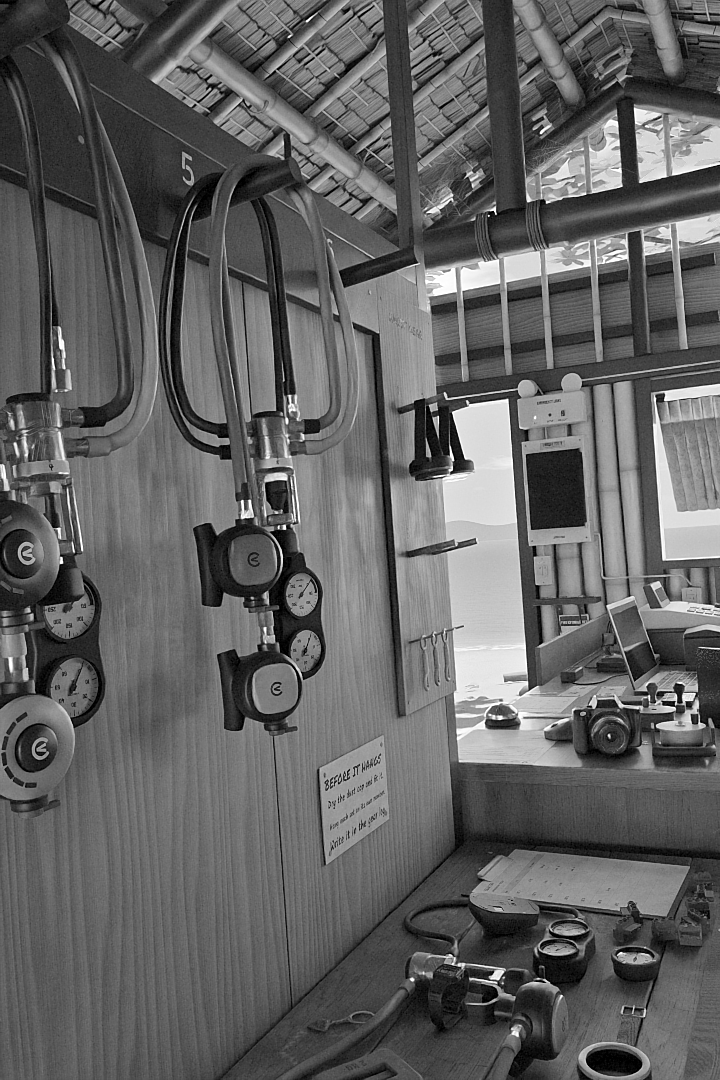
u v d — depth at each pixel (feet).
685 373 11.549
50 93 2.713
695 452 12.331
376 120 10.761
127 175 3.012
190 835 3.196
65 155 2.754
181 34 7.367
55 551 2.033
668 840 5.309
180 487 3.272
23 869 2.519
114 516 2.947
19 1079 2.461
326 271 3.240
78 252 2.874
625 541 12.123
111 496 2.940
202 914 3.229
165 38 7.378
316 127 9.963
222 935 3.328
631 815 5.395
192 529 3.321
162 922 3.032
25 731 2.017
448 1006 3.503
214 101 9.183
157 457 3.165
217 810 3.349
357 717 4.428
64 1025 2.617
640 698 7.404
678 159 31.402
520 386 12.159
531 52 11.005
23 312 2.650
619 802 5.423
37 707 2.052
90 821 2.762
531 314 12.604
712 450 12.237
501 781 5.696
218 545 2.939
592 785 5.456
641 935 4.122
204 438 3.425
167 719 3.123
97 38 7.832
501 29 6.262
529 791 5.654
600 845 5.477
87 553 2.824
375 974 3.923
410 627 4.983
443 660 5.402
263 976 3.551
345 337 3.309
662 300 11.868
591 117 11.822
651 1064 3.123
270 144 10.127
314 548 4.146
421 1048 3.322
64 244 2.819
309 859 3.927
